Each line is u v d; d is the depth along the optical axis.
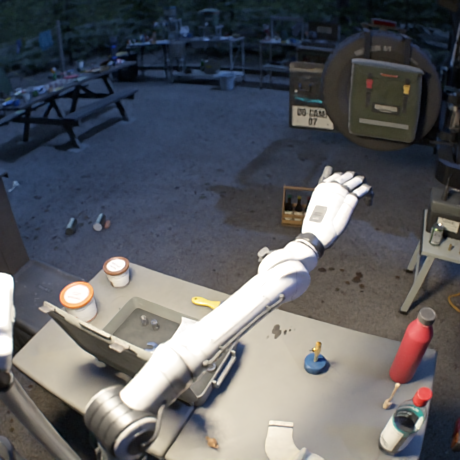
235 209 3.165
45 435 0.642
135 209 3.213
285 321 1.184
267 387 0.987
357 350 1.072
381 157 3.991
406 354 0.894
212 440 0.833
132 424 0.508
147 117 5.272
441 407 1.593
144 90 6.665
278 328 1.160
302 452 0.790
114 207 3.253
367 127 2.163
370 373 0.999
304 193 3.355
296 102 2.690
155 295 1.292
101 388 0.977
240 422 0.899
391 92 2.002
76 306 1.119
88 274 2.534
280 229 2.918
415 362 0.895
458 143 2.402
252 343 1.117
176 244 2.797
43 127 5.364
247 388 0.986
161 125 4.941
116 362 0.905
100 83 7.614
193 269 2.567
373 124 2.141
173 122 5.016
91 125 5.178
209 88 6.495
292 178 3.589
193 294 1.295
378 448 0.801
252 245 2.766
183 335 0.620
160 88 6.701
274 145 4.249
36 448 1.448
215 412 0.925
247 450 0.830
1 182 1.733
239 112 5.270
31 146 4.704
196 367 0.582
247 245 2.767
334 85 2.255
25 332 1.380
